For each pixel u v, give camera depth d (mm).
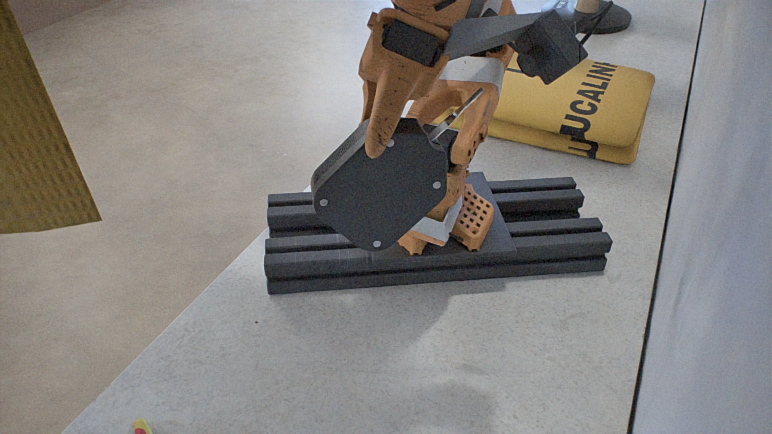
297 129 2458
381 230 375
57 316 1653
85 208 77
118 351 1560
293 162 2266
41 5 3256
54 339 1590
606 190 741
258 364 531
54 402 1439
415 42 363
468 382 517
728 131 443
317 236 605
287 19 3427
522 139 816
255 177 2186
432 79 357
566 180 685
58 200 75
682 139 847
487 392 510
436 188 366
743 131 381
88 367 1520
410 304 589
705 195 465
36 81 65
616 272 626
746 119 383
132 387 511
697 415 282
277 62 2969
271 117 2535
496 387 514
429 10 377
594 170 776
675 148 819
